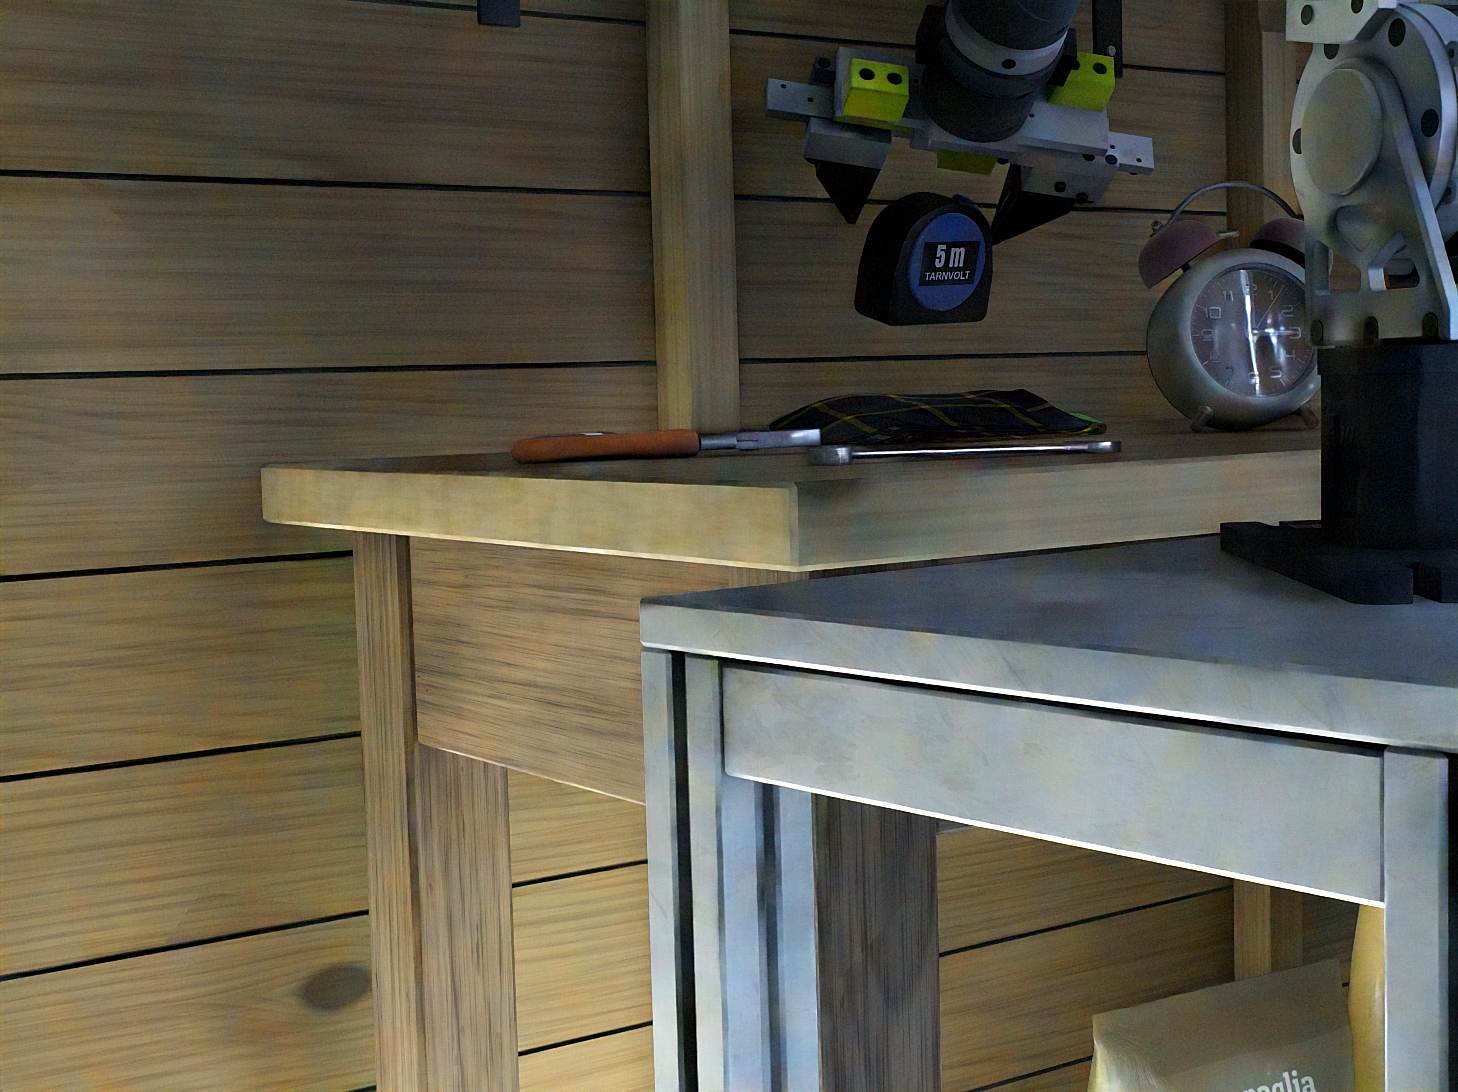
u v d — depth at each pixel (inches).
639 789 40.46
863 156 41.85
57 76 49.03
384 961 50.16
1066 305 67.91
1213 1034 54.30
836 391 62.68
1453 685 17.75
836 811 35.46
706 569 38.01
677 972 26.79
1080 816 21.26
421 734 48.18
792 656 24.51
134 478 50.55
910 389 64.33
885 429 51.16
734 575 36.87
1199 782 20.03
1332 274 75.33
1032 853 68.23
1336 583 24.50
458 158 55.11
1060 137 41.27
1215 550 31.43
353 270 53.56
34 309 48.99
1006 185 43.86
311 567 53.29
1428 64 25.93
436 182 54.78
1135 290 69.67
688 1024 26.90
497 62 55.63
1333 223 27.48
